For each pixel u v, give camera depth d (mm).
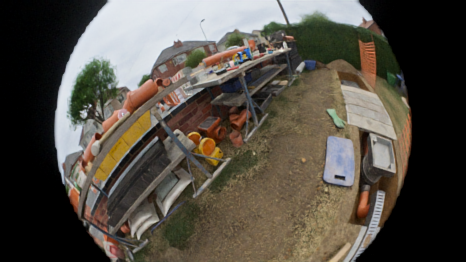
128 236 406
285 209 518
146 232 521
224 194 758
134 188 476
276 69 1488
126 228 441
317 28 1557
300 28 1893
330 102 1038
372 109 572
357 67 1334
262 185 706
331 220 303
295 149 826
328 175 508
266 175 764
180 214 678
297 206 498
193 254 384
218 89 1495
